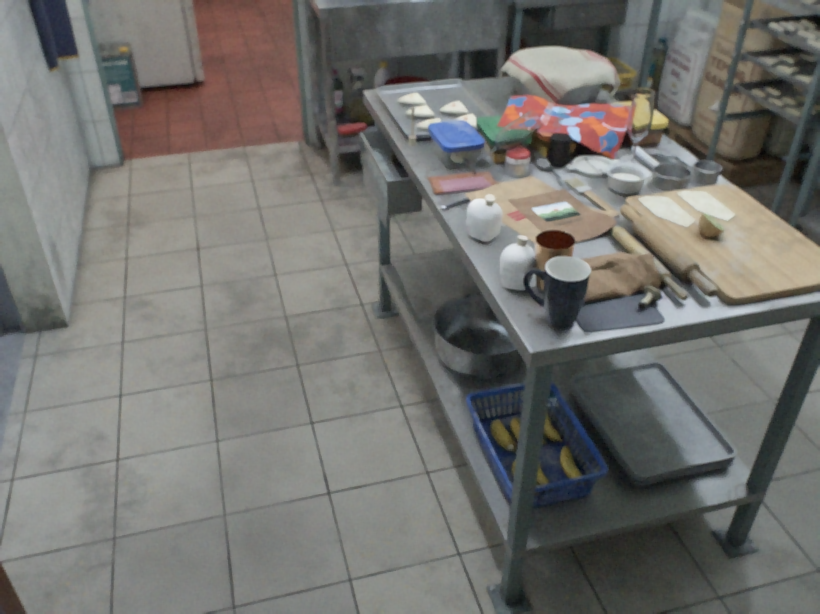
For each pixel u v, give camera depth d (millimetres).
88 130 3860
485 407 2120
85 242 3368
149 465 2307
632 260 1537
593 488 1950
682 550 2058
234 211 3596
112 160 3980
